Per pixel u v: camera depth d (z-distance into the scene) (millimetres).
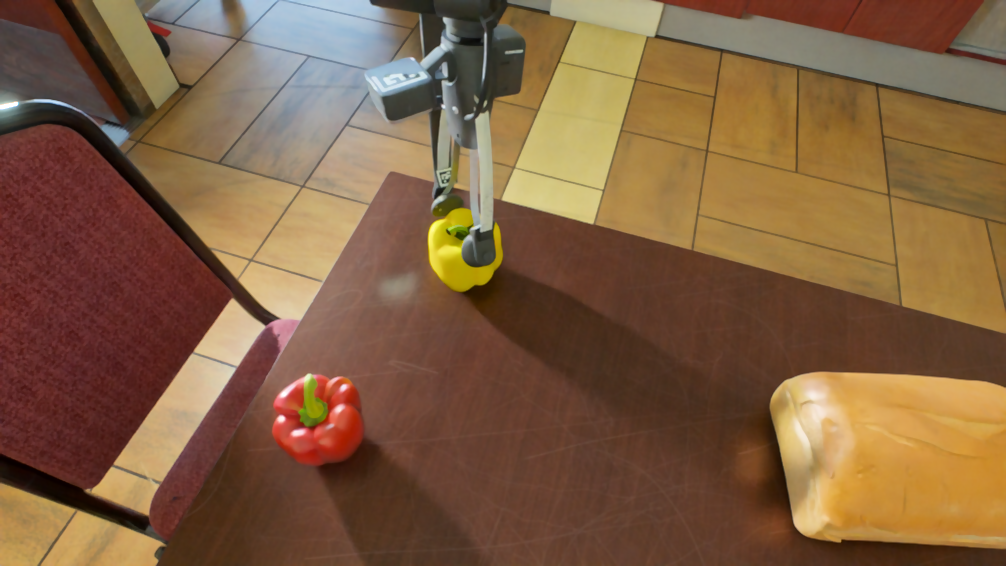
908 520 457
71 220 655
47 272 640
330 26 2218
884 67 2095
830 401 500
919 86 2110
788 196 1803
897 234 1733
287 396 496
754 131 1971
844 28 1971
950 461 454
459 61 461
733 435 582
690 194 1790
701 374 620
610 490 547
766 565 515
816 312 671
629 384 610
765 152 1914
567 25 2286
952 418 471
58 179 636
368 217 724
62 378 674
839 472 470
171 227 806
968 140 1994
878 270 1651
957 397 486
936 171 1897
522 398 596
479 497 538
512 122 1946
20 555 1149
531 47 2192
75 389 691
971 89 2061
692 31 2210
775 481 558
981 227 1764
